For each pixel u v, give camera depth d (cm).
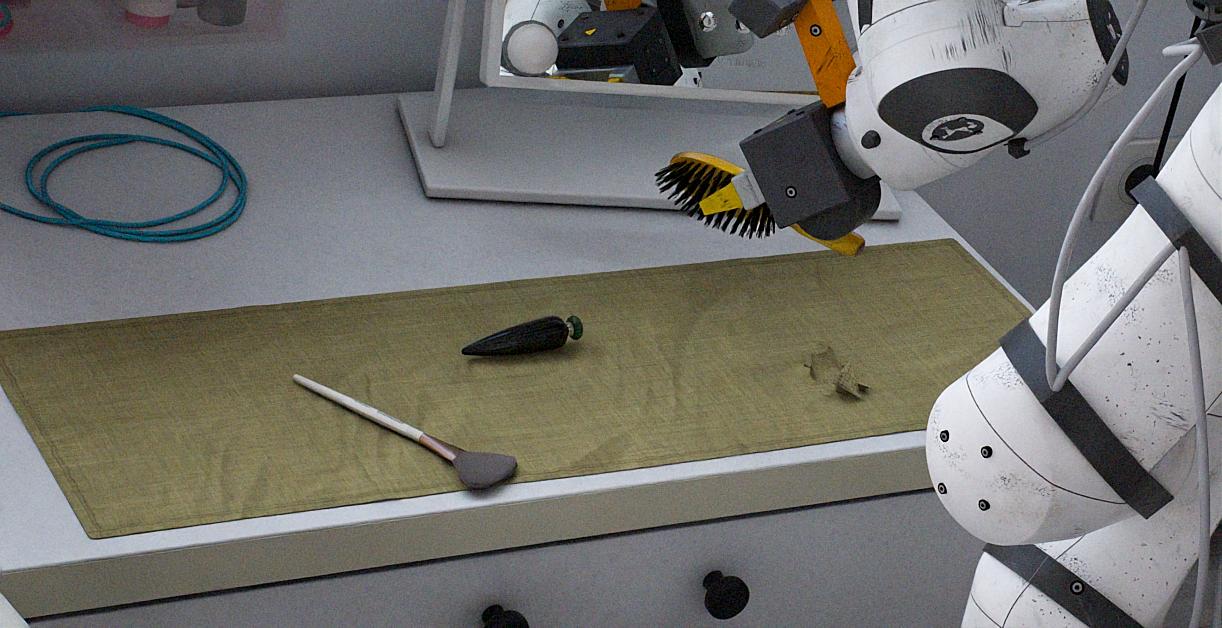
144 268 230.1
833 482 227.9
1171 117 272.8
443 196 246.6
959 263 254.7
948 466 180.2
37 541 200.5
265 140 249.5
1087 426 177.6
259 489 209.6
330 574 211.4
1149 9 300.3
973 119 204.8
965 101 203.1
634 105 267.0
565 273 241.3
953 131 205.9
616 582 223.5
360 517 209.3
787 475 225.4
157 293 227.6
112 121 247.3
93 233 232.8
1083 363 178.4
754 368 234.7
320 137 251.7
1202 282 174.9
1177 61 305.4
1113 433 178.3
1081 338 178.8
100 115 247.7
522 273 240.0
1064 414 177.3
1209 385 178.2
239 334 225.0
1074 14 208.1
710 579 227.1
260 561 206.5
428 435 217.2
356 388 222.0
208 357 221.7
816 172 217.8
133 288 227.6
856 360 238.7
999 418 178.3
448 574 215.6
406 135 254.7
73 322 222.3
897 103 203.9
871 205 221.5
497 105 259.3
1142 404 178.1
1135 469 179.7
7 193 235.2
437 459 216.6
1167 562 190.0
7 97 247.6
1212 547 330.3
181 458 210.9
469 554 216.3
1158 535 189.8
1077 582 189.2
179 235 234.9
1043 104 209.6
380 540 210.4
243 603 208.4
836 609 235.5
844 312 244.4
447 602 216.8
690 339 236.4
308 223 240.0
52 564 199.0
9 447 208.4
